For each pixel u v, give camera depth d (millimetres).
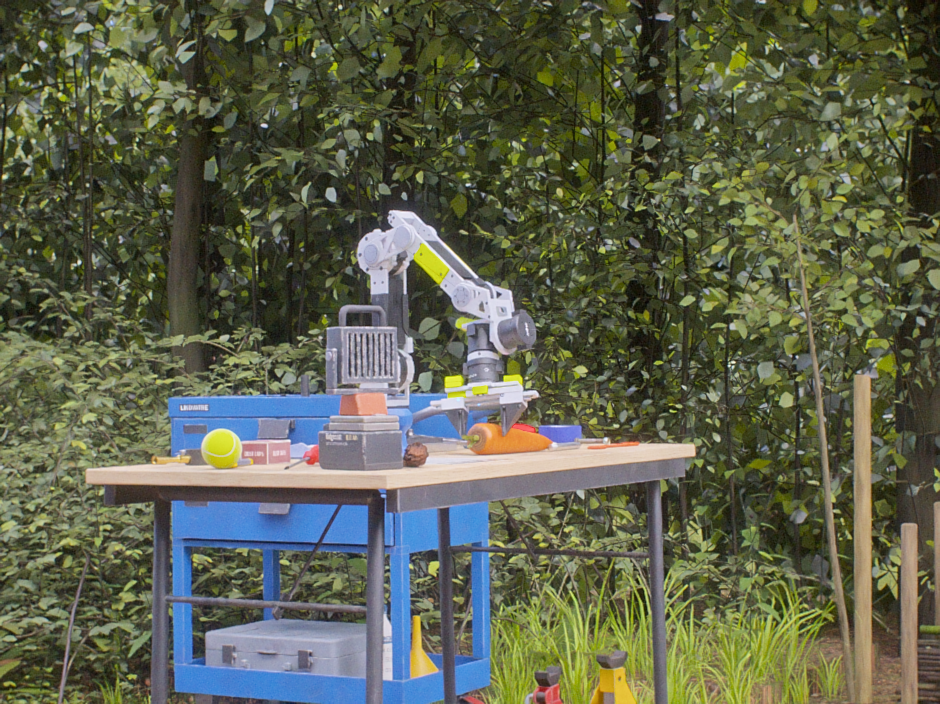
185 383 6573
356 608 3155
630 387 7226
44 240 8970
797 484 6985
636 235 7660
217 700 5276
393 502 3065
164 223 8157
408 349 3871
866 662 5725
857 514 5729
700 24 6265
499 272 7825
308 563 3305
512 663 6057
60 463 6270
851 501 7109
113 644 5686
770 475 7437
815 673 5898
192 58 7319
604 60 7755
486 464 3299
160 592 3343
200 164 7341
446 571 4245
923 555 6598
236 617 6163
